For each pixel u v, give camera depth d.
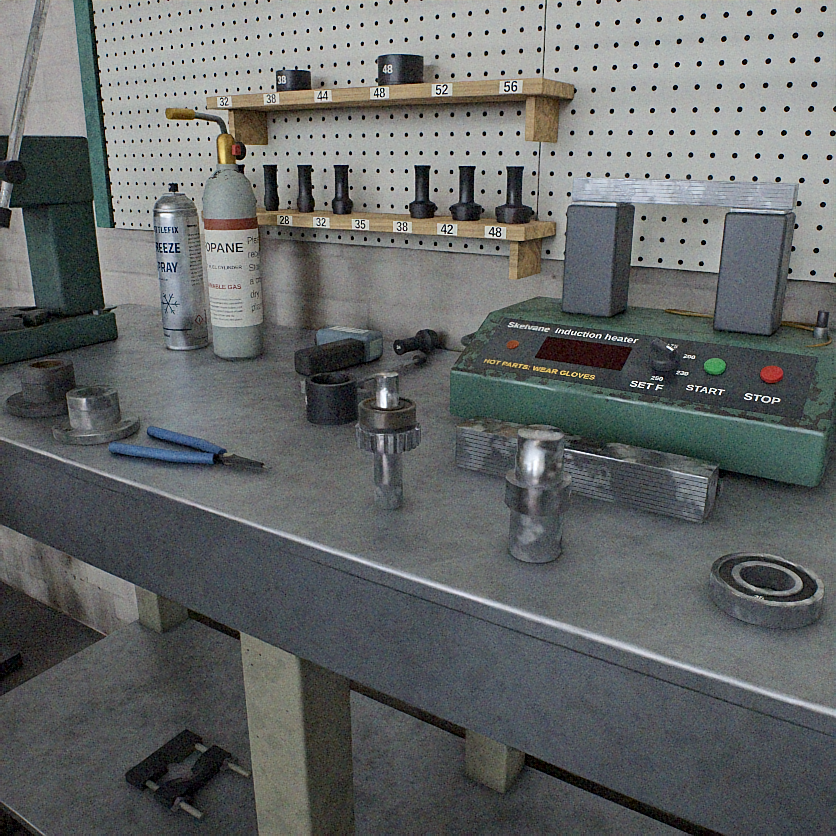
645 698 0.476
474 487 0.699
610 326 0.833
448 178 1.103
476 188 1.083
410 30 1.072
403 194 1.149
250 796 1.227
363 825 1.174
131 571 0.750
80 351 1.184
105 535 0.758
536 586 0.538
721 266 0.790
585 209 0.851
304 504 0.664
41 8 1.032
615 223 0.838
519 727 0.537
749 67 0.861
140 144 1.422
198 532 0.675
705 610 0.508
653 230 0.968
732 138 0.891
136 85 1.388
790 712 0.427
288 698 0.724
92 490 0.749
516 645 0.519
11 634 2.015
